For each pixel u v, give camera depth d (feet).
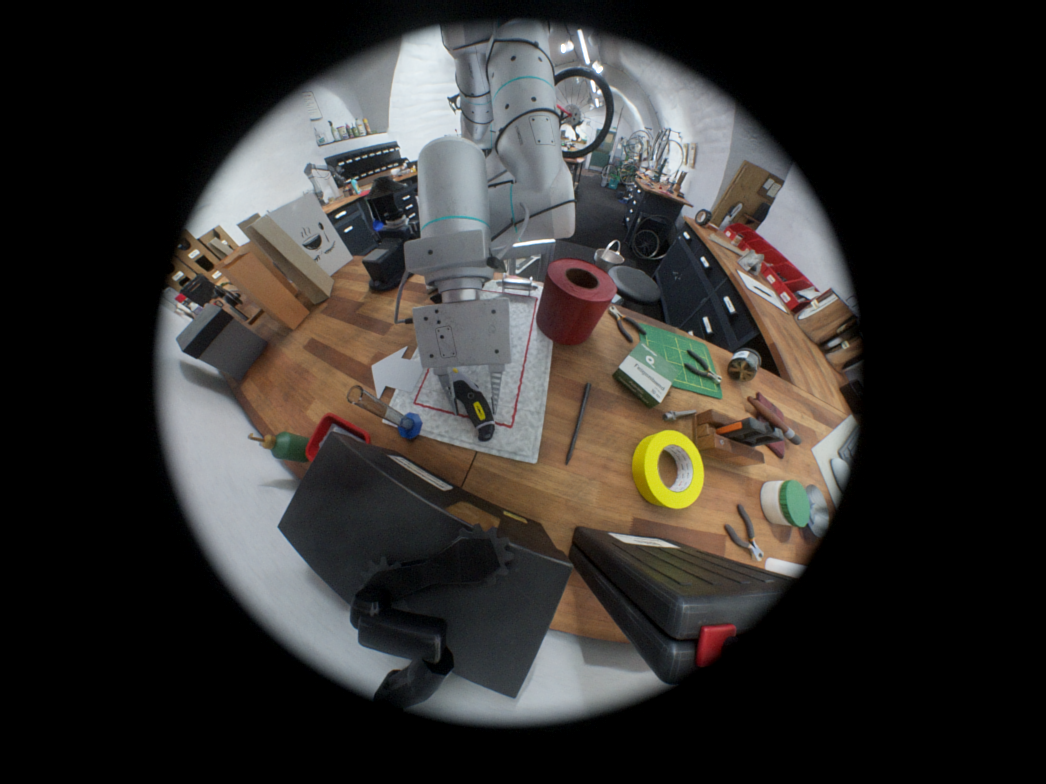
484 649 0.271
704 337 2.923
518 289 1.507
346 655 0.237
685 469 0.840
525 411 1.081
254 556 0.323
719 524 0.713
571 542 0.757
